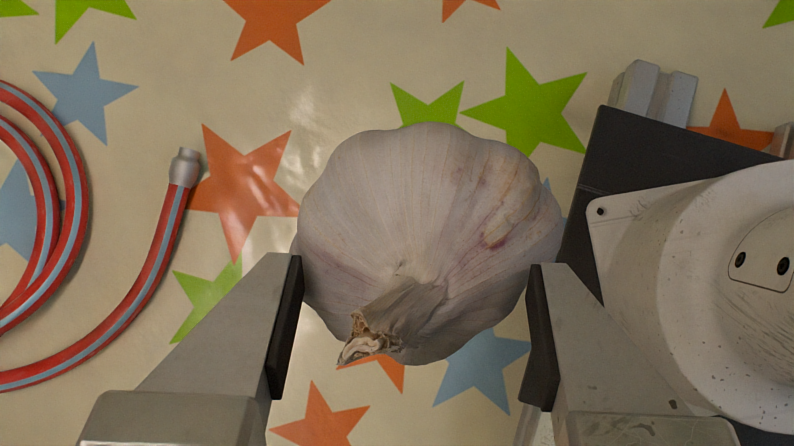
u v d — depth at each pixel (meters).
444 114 0.429
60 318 0.414
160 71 0.430
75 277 0.417
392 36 0.434
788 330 0.239
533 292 0.131
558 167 0.427
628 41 0.436
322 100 0.429
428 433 0.410
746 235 0.282
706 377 0.295
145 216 0.421
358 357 0.106
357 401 0.411
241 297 0.127
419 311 0.119
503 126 0.429
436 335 0.131
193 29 0.433
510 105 0.431
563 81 0.432
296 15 0.435
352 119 0.428
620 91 0.405
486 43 0.434
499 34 0.435
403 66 0.432
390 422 0.410
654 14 0.438
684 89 0.391
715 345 0.294
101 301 0.415
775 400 0.294
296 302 0.133
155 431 0.101
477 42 0.434
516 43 0.435
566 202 0.425
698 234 0.301
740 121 0.431
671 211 0.319
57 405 0.409
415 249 0.127
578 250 0.375
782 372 0.262
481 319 0.136
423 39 0.434
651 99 0.392
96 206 0.421
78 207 0.407
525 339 0.416
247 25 0.434
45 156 0.424
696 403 0.325
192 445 0.100
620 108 0.393
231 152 0.426
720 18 0.438
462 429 0.410
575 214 0.377
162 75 0.430
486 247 0.130
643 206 0.373
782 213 0.274
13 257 0.418
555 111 0.430
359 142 0.136
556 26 0.436
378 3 0.436
